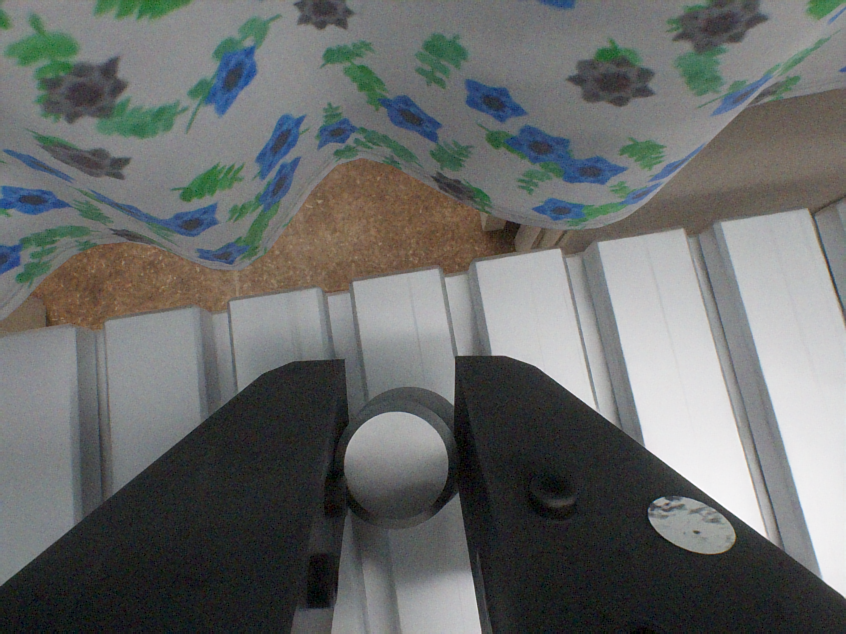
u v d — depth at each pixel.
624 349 0.152
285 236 1.046
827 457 0.145
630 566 0.059
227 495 0.071
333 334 0.166
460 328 0.166
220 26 0.092
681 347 0.151
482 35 0.095
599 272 0.157
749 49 0.083
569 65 0.093
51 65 0.072
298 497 0.070
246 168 0.124
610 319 0.154
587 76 0.094
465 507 0.096
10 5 0.063
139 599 0.056
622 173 0.123
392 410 0.086
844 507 0.143
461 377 0.099
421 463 0.084
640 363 0.151
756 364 0.151
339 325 0.167
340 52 0.116
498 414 0.088
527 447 0.079
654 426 0.147
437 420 0.087
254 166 0.126
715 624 0.053
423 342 0.153
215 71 0.097
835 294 0.154
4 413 0.152
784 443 0.146
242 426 0.086
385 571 0.153
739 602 0.055
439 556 0.143
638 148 0.112
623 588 0.057
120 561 0.061
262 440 0.082
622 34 0.084
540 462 0.076
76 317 1.026
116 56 0.078
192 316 0.156
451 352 0.153
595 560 0.060
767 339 0.151
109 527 0.066
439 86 0.114
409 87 0.120
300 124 0.133
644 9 0.079
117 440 0.150
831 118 0.496
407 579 0.142
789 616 0.054
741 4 0.075
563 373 0.151
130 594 0.057
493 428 0.084
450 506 0.145
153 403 0.152
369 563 0.154
